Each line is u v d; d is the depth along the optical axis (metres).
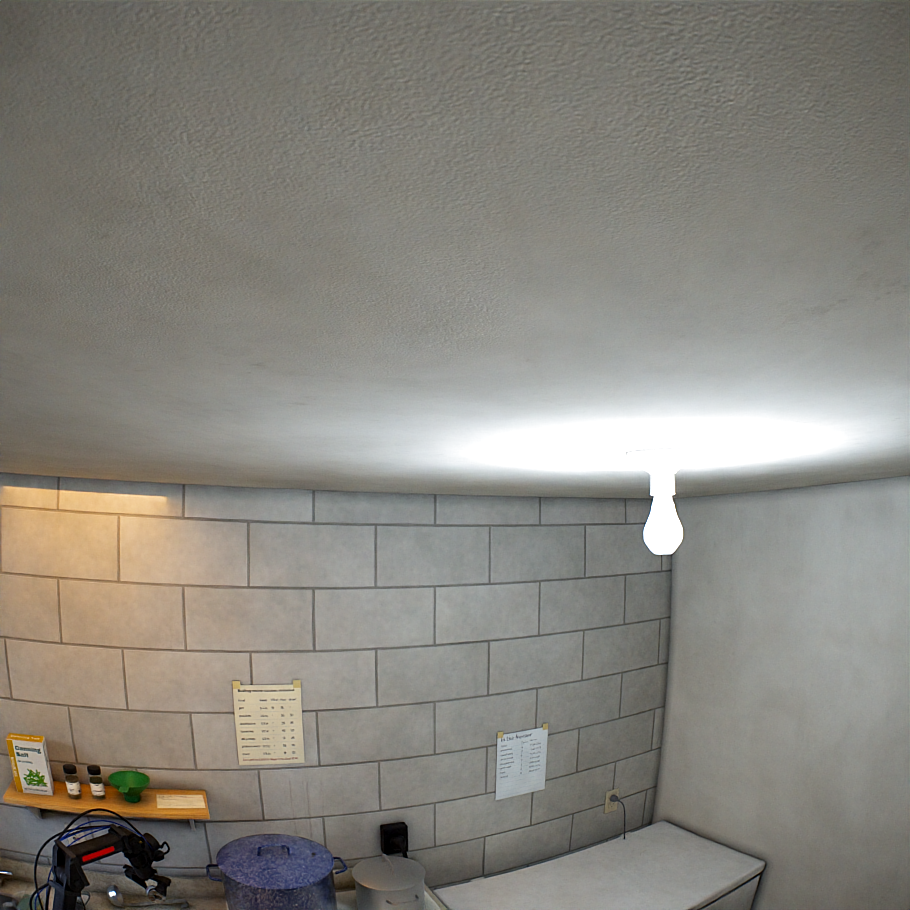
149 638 1.613
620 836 2.151
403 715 1.908
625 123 0.151
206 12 0.102
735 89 0.126
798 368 0.399
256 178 0.181
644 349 0.377
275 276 0.266
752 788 1.837
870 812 1.324
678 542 0.865
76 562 1.547
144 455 0.980
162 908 1.360
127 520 1.632
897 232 0.182
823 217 0.185
